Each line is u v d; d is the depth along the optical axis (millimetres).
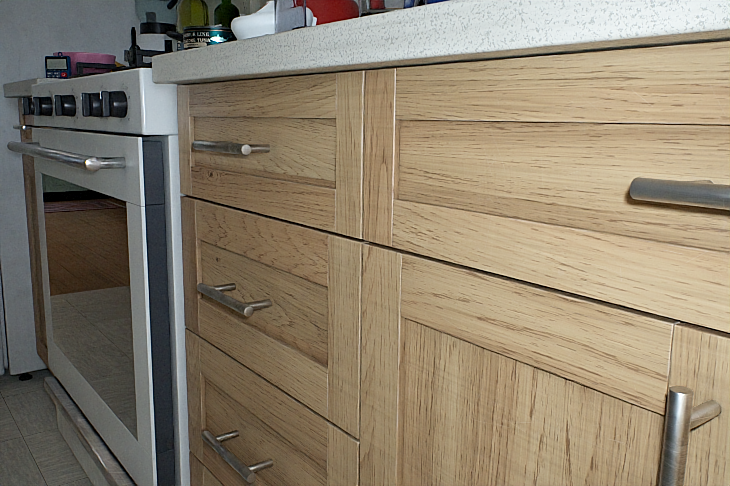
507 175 496
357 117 627
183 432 1074
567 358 460
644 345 412
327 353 723
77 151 1244
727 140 368
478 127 515
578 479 470
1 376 2160
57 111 1237
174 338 1048
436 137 554
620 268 421
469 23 456
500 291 504
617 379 430
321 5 1255
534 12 412
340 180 660
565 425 475
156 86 966
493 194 509
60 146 1347
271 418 829
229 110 843
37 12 1968
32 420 1853
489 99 495
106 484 1344
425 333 589
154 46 1925
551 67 448
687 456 396
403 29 511
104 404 1258
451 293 547
